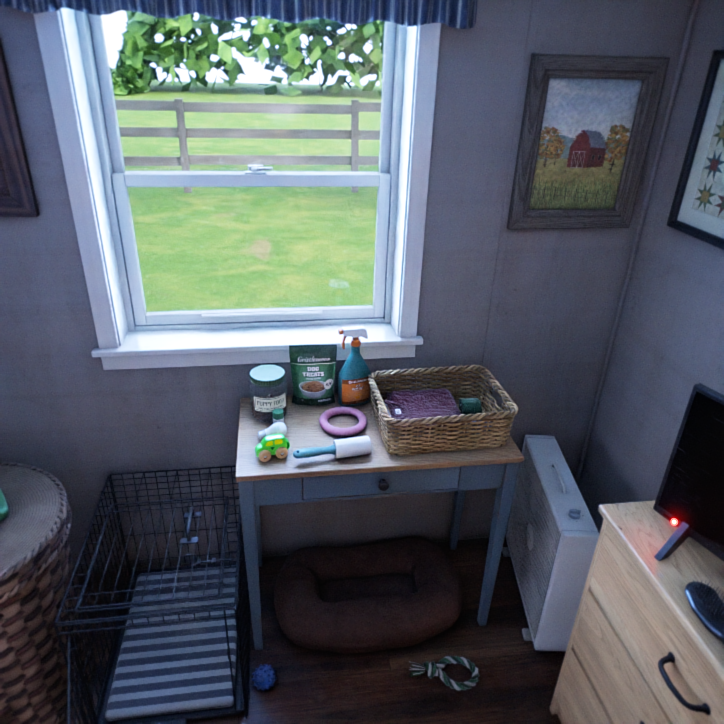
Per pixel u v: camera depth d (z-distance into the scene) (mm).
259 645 1966
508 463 1743
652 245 1856
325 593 2114
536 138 1712
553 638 1948
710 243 1582
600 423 2200
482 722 1779
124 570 2262
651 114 1722
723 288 1572
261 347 1883
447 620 1984
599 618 1502
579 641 1611
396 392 1897
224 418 2022
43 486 1694
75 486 2063
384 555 2228
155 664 1868
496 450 1748
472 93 1650
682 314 1734
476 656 1975
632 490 2019
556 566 1800
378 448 1741
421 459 1699
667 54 1675
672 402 1795
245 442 1751
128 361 1862
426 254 1850
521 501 2220
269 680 1821
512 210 1798
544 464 2040
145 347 1847
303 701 1822
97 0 1367
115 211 1771
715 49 1564
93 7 1387
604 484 2191
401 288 1891
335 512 2286
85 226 1656
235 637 1967
